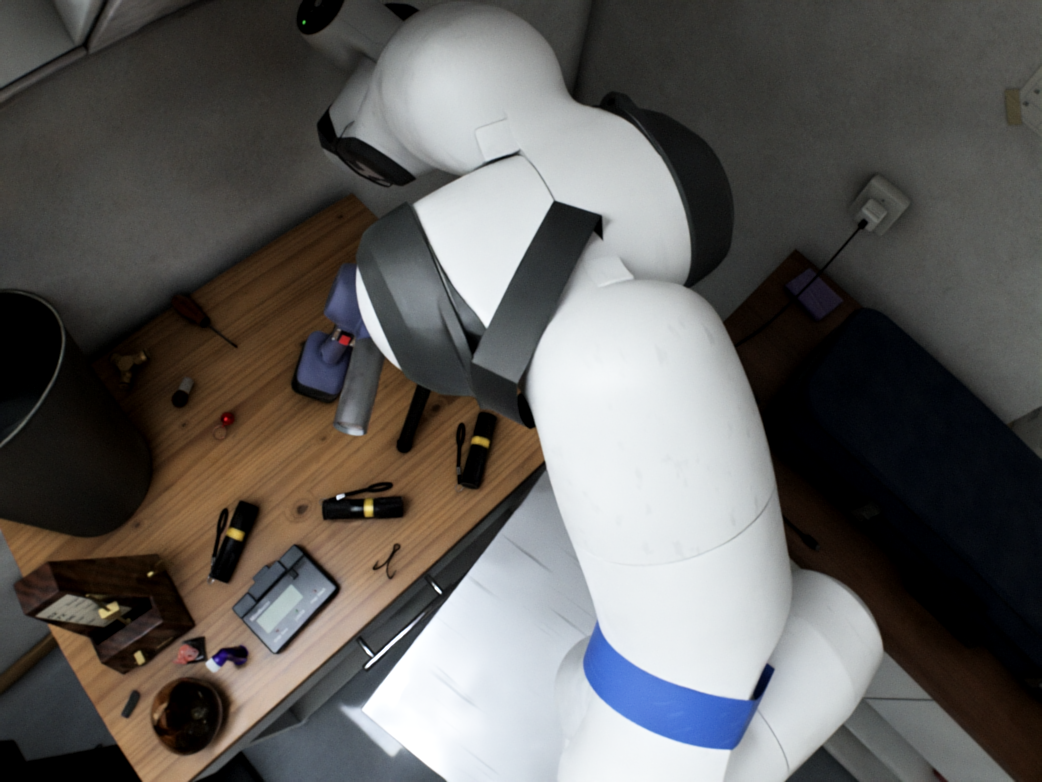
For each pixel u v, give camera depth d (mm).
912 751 1079
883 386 804
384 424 797
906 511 736
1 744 546
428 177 1134
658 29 1022
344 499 725
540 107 300
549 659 667
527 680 654
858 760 1249
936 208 844
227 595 670
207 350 809
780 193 1059
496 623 678
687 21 968
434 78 283
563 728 628
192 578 672
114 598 540
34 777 557
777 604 272
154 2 267
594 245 277
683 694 274
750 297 1005
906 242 921
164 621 590
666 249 292
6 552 887
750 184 1098
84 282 699
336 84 802
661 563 246
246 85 692
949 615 791
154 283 799
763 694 309
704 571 246
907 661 754
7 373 583
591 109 309
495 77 284
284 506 729
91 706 1150
